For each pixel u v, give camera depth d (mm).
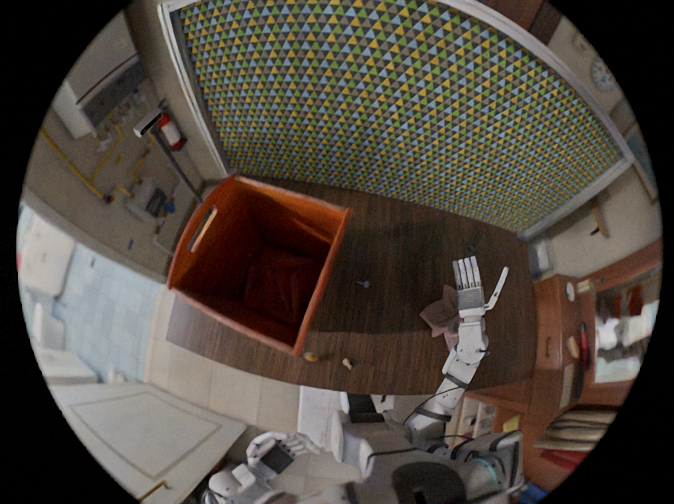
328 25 315
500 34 218
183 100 907
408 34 308
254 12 268
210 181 1735
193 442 614
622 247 412
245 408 1119
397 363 654
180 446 528
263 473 253
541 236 1034
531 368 648
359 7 263
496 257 859
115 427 351
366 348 668
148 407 709
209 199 401
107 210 719
